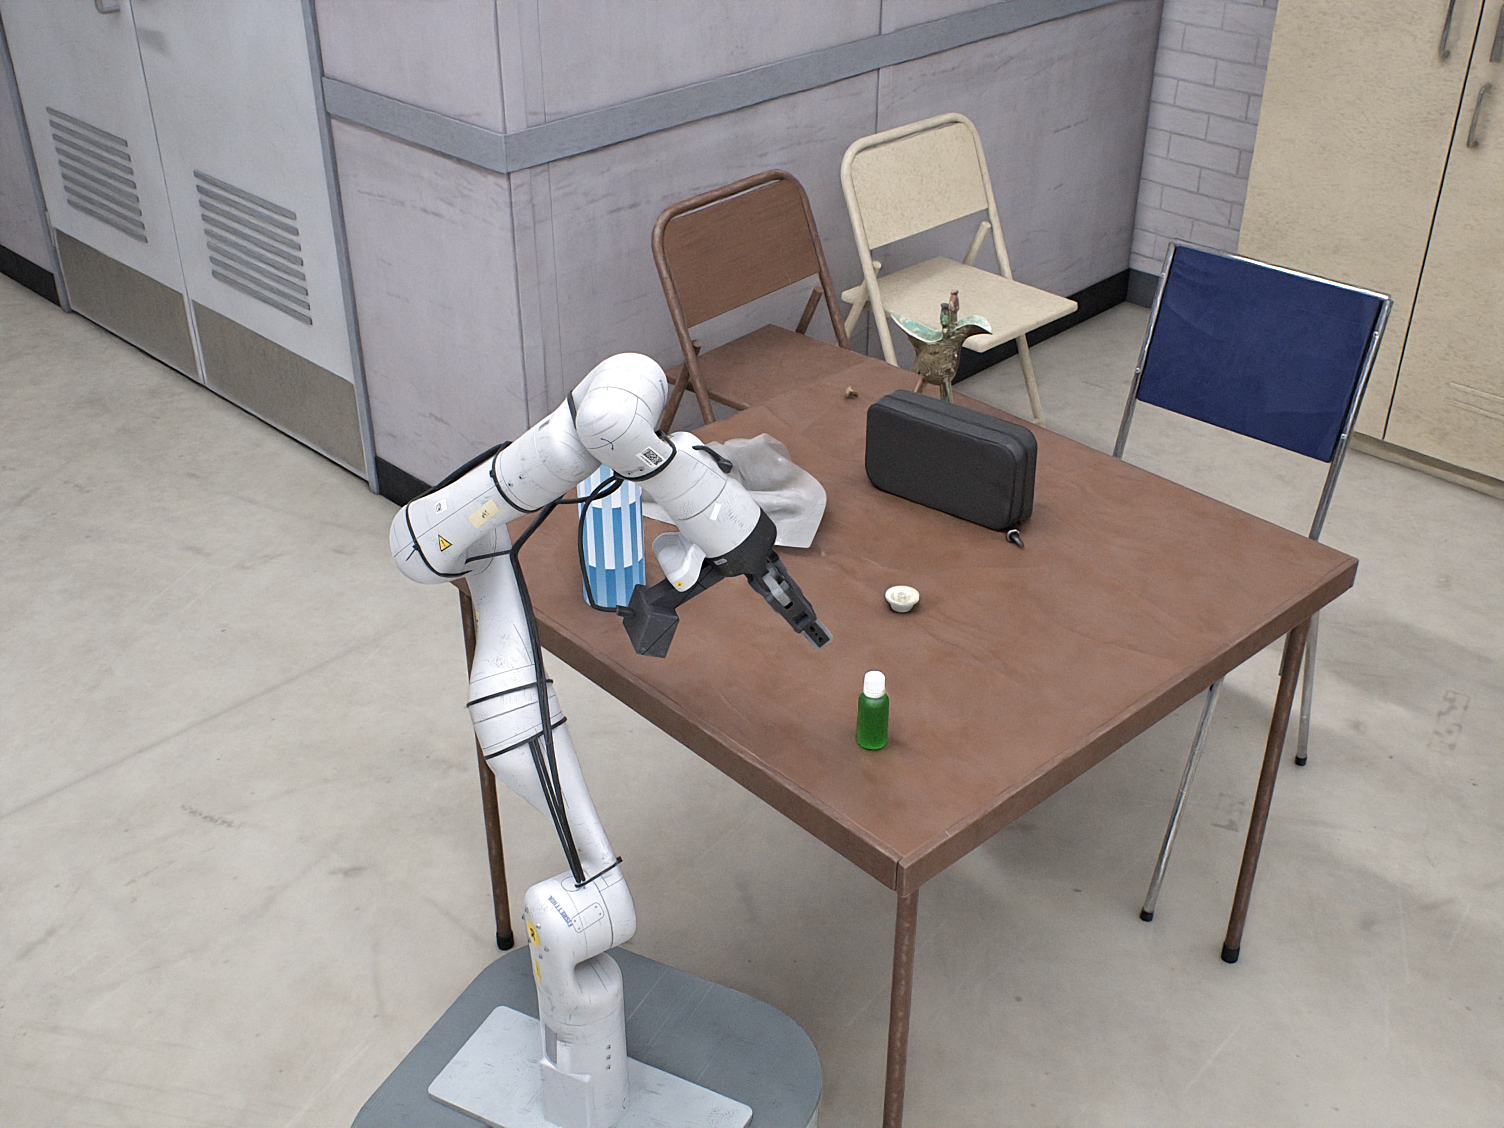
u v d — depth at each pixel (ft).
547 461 4.969
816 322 12.142
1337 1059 7.482
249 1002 7.782
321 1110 7.232
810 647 6.195
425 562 5.393
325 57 10.406
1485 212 11.241
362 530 11.663
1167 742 9.529
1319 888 8.463
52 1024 7.663
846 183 10.687
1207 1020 7.685
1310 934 8.175
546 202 9.817
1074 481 7.341
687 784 9.196
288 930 8.198
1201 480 12.314
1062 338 14.631
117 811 8.993
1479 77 10.929
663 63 10.083
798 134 11.225
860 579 6.618
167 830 8.856
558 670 10.160
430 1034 6.337
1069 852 8.703
